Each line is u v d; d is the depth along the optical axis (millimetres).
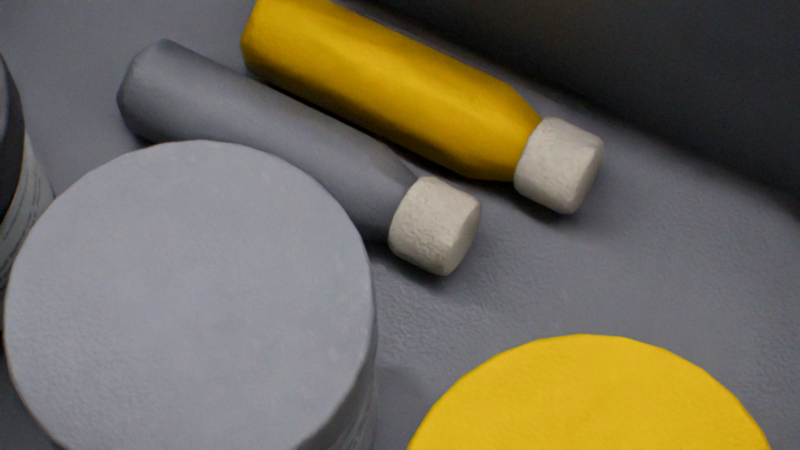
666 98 435
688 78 421
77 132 458
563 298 433
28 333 348
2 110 372
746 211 442
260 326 347
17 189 391
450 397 339
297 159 427
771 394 420
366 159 426
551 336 428
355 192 424
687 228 441
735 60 404
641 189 446
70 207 360
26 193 397
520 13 438
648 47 419
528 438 335
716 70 412
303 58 443
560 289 434
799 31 380
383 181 423
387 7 470
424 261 423
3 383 427
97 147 456
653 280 434
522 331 429
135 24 473
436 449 334
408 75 435
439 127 433
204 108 434
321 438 342
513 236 441
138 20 474
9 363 345
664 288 433
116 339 347
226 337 346
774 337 426
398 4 467
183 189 361
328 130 432
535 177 428
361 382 348
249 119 431
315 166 426
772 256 436
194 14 474
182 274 353
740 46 398
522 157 429
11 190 380
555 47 443
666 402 337
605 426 335
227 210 359
